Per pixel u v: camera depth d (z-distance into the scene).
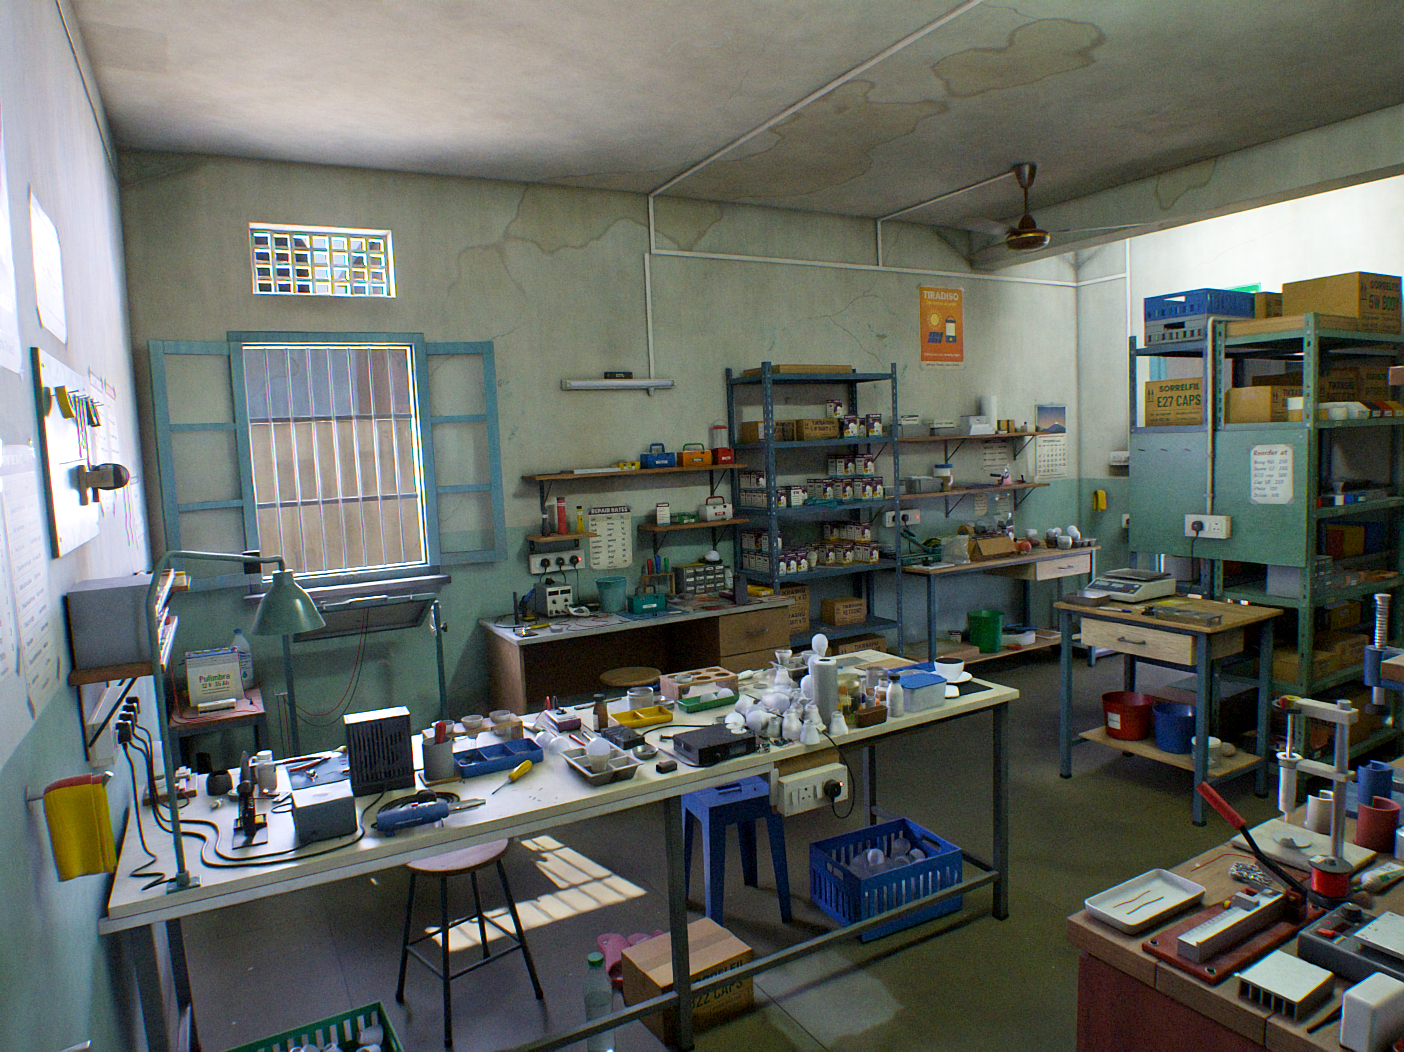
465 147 3.793
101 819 1.224
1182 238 5.594
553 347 4.475
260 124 3.377
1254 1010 1.086
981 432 5.696
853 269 5.354
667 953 2.427
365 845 1.842
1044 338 6.204
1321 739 3.717
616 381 4.584
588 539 4.635
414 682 4.246
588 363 4.572
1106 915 1.302
